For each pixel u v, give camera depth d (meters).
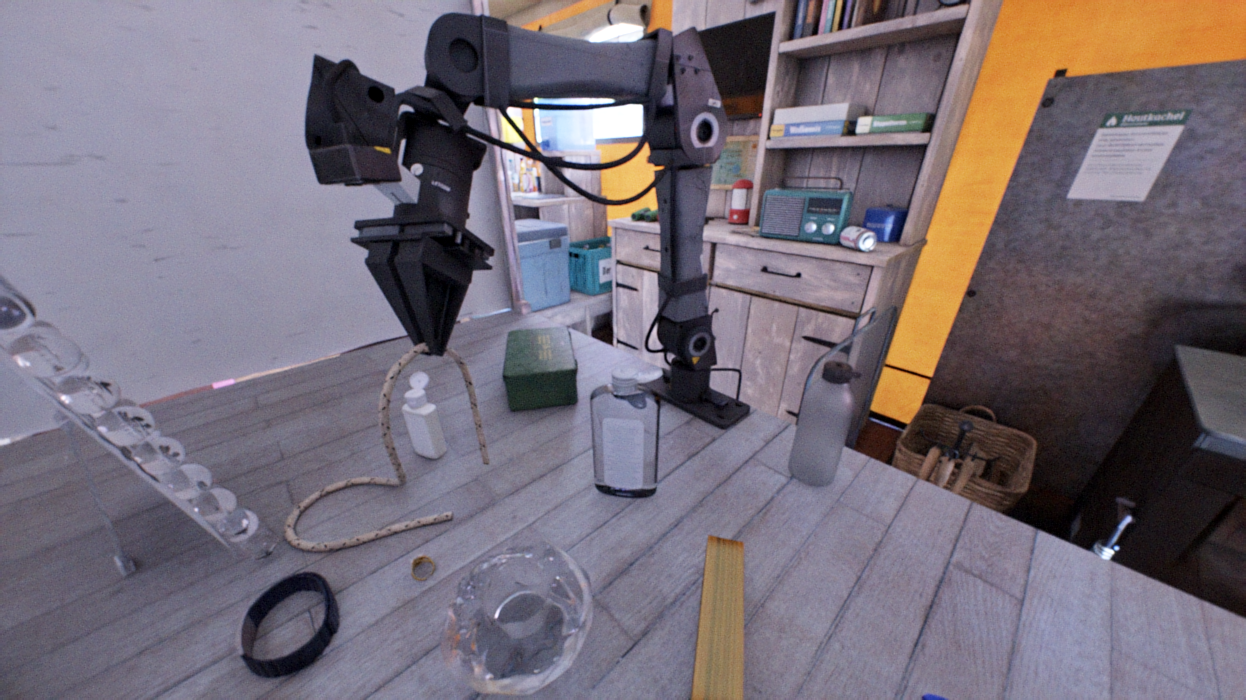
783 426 0.599
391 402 0.672
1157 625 0.341
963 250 1.500
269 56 0.650
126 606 0.367
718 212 2.048
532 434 0.589
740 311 1.669
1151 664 0.316
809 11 1.390
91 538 0.435
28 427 0.602
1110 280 1.183
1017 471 1.381
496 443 0.571
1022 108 1.286
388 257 0.347
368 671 0.318
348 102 0.328
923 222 1.398
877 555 0.404
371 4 0.711
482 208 0.952
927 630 0.340
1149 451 0.842
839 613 0.354
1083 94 1.111
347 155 0.287
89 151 0.562
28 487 0.505
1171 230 1.079
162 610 0.363
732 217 1.835
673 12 1.882
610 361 0.797
